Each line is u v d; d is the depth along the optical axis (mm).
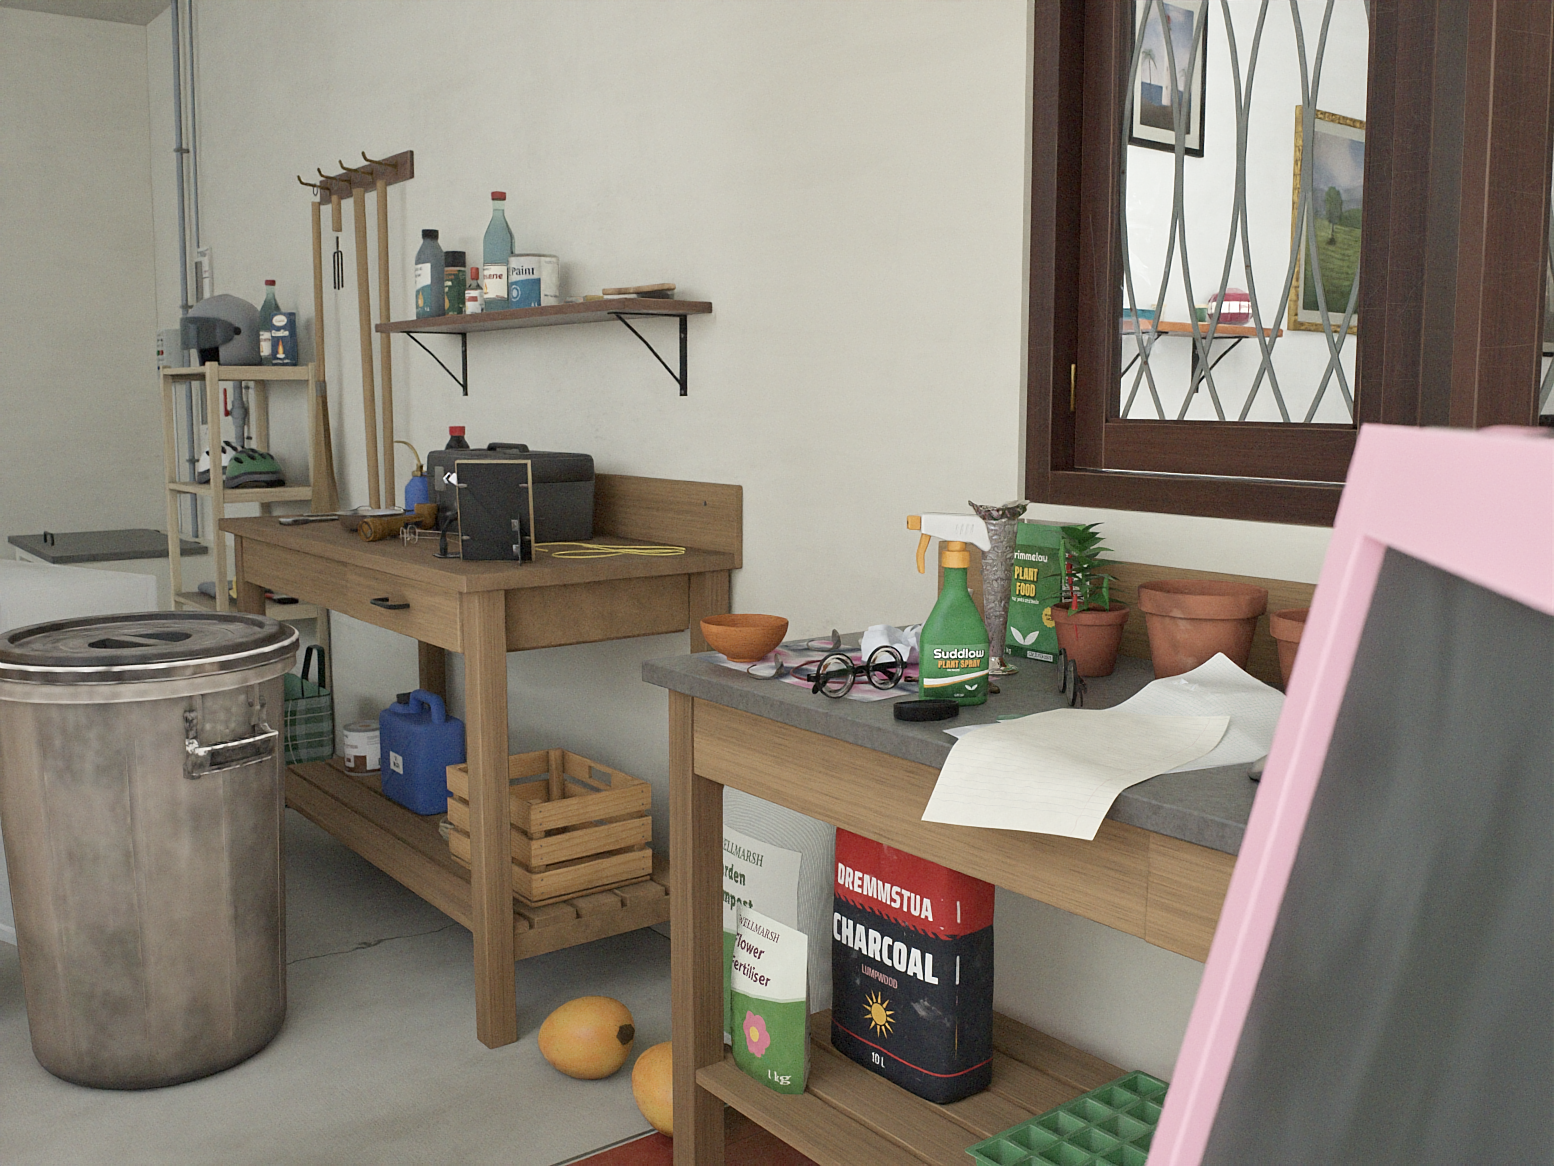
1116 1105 1816
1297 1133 406
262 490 4333
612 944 2994
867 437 2399
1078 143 2071
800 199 2488
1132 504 1989
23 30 5459
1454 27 1610
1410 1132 323
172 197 5594
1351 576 472
